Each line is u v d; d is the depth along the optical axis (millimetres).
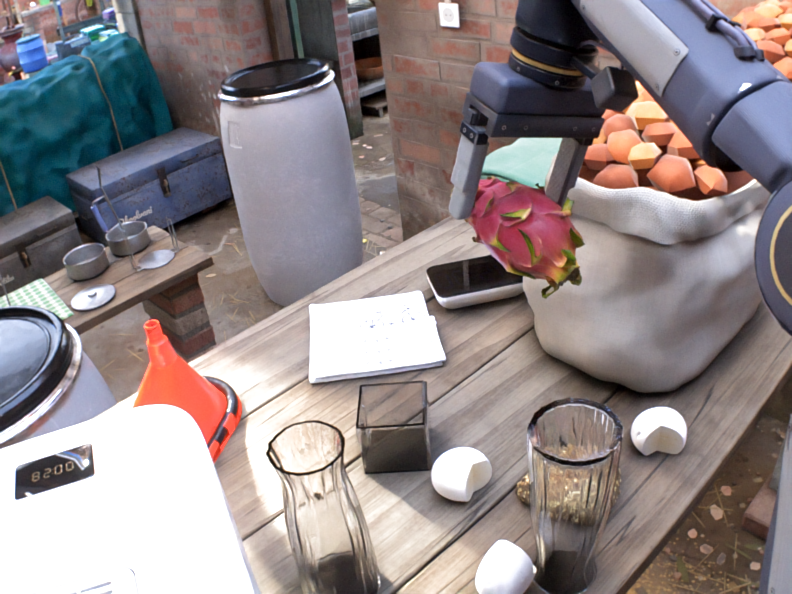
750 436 2139
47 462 578
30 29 8966
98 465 571
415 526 777
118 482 552
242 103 2547
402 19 2578
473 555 735
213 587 461
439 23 2465
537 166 1307
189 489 541
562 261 597
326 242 2865
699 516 1912
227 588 460
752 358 943
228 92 2588
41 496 543
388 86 2811
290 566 746
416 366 1005
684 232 773
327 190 2766
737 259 827
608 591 674
